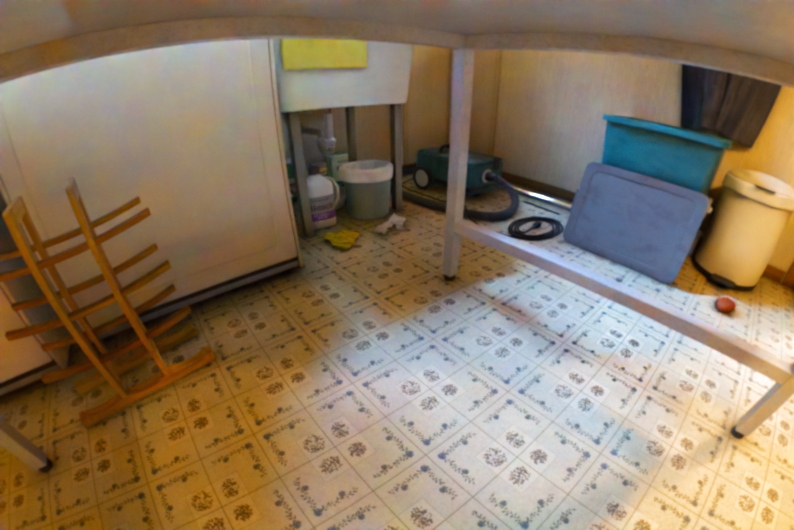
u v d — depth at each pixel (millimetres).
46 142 457
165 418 574
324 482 499
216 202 788
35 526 302
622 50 442
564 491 477
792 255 973
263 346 782
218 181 767
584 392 665
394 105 1271
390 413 632
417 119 1998
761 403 462
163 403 606
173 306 835
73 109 468
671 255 1010
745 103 880
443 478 512
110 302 509
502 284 1033
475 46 639
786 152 867
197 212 766
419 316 897
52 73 401
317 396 662
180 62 570
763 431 507
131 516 384
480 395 671
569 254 1211
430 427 605
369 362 751
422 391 682
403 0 362
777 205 786
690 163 908
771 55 269
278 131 810
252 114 741
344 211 1548
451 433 593
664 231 1016
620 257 1143
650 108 1234
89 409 536
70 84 439
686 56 374
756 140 945
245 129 749
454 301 956
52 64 241
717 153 827
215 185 767
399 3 378
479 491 489
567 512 443
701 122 1003
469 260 1159
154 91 567
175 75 579
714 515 384
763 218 840
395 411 637
